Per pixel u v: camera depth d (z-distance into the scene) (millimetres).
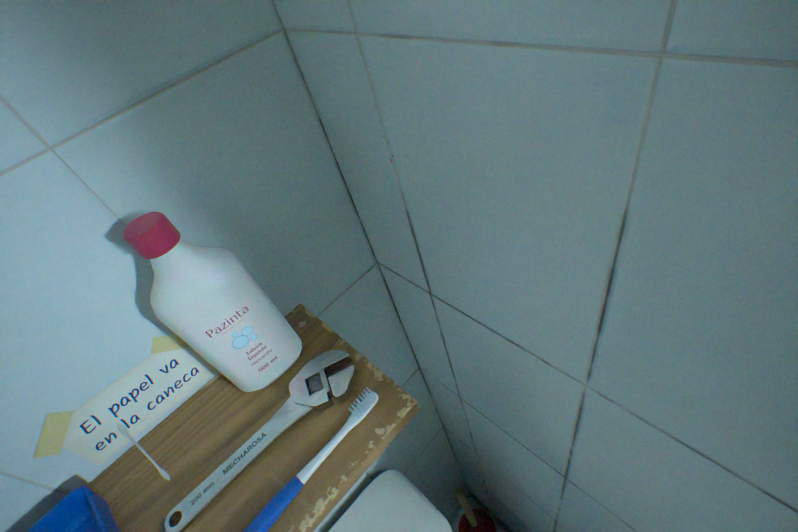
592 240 253
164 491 360
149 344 372
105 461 389
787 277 184
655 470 386
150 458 371
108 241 315
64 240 295
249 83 341
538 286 326
